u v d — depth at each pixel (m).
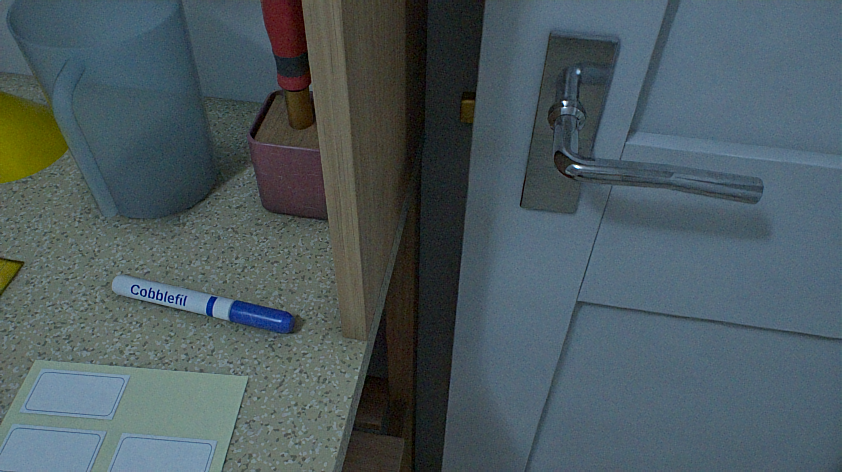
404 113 0.503
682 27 0.414
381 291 0.509
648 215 0.512
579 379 0.716
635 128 0.474
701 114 0.457
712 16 0.406
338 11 0.289
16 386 0.447
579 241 0.545
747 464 0.786
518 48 0.428
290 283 0.508
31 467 0.409
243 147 0.610
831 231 0.494
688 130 0.468
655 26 0.402
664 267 0.551
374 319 0.493
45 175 0.582
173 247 0.530
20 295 0.497
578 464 0.857
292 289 0.504
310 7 0.290
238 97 0.657
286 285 0.506
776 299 0.556
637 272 0.560
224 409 0.437
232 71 0.635
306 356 0.466
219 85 0.650
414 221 0.672
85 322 0.482
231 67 0.632
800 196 0.476
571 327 0.652
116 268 0.515
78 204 0.559
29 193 0.567
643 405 0.732
